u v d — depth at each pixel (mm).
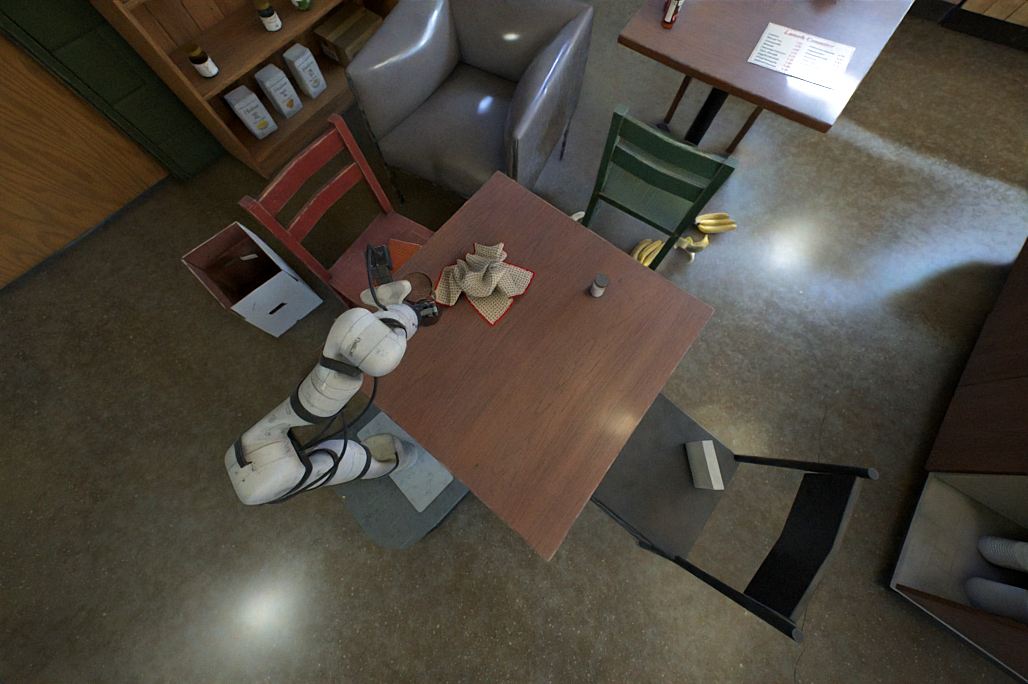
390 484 1317
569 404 961
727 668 1406
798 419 1689
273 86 1951
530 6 1523
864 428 1679
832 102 1291
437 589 1474
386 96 1515
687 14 1436
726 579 1491
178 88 1739
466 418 949
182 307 1860
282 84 1977
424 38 1535
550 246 1116
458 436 934
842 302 1873
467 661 1405
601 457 919
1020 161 2134
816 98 1298
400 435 1361
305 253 1265
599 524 1547
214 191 2084
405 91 1557
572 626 1438
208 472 1615
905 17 2499
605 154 1341
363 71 1414
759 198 2075
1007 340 1605
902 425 1685
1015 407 1422
